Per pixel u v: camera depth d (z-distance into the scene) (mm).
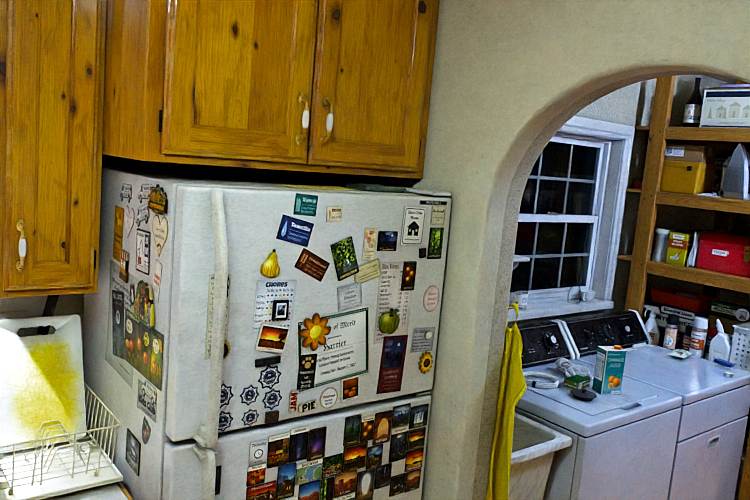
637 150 3771
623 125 3609
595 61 1523
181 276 1411
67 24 1590
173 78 1457
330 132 1692
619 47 1475
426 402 1931
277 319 1563
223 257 1386
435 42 1928
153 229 1526
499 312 1891
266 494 1628
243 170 2286
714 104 3409
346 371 1727
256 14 1561
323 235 1616
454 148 1878
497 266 1854
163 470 1504
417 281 1833
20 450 1759
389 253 1754
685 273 3476
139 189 1597
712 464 3054
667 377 3010
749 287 3231
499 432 2046
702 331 3449
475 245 1820
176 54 1452
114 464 1777
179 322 1424
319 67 1683
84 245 1685
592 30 1528
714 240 3448
